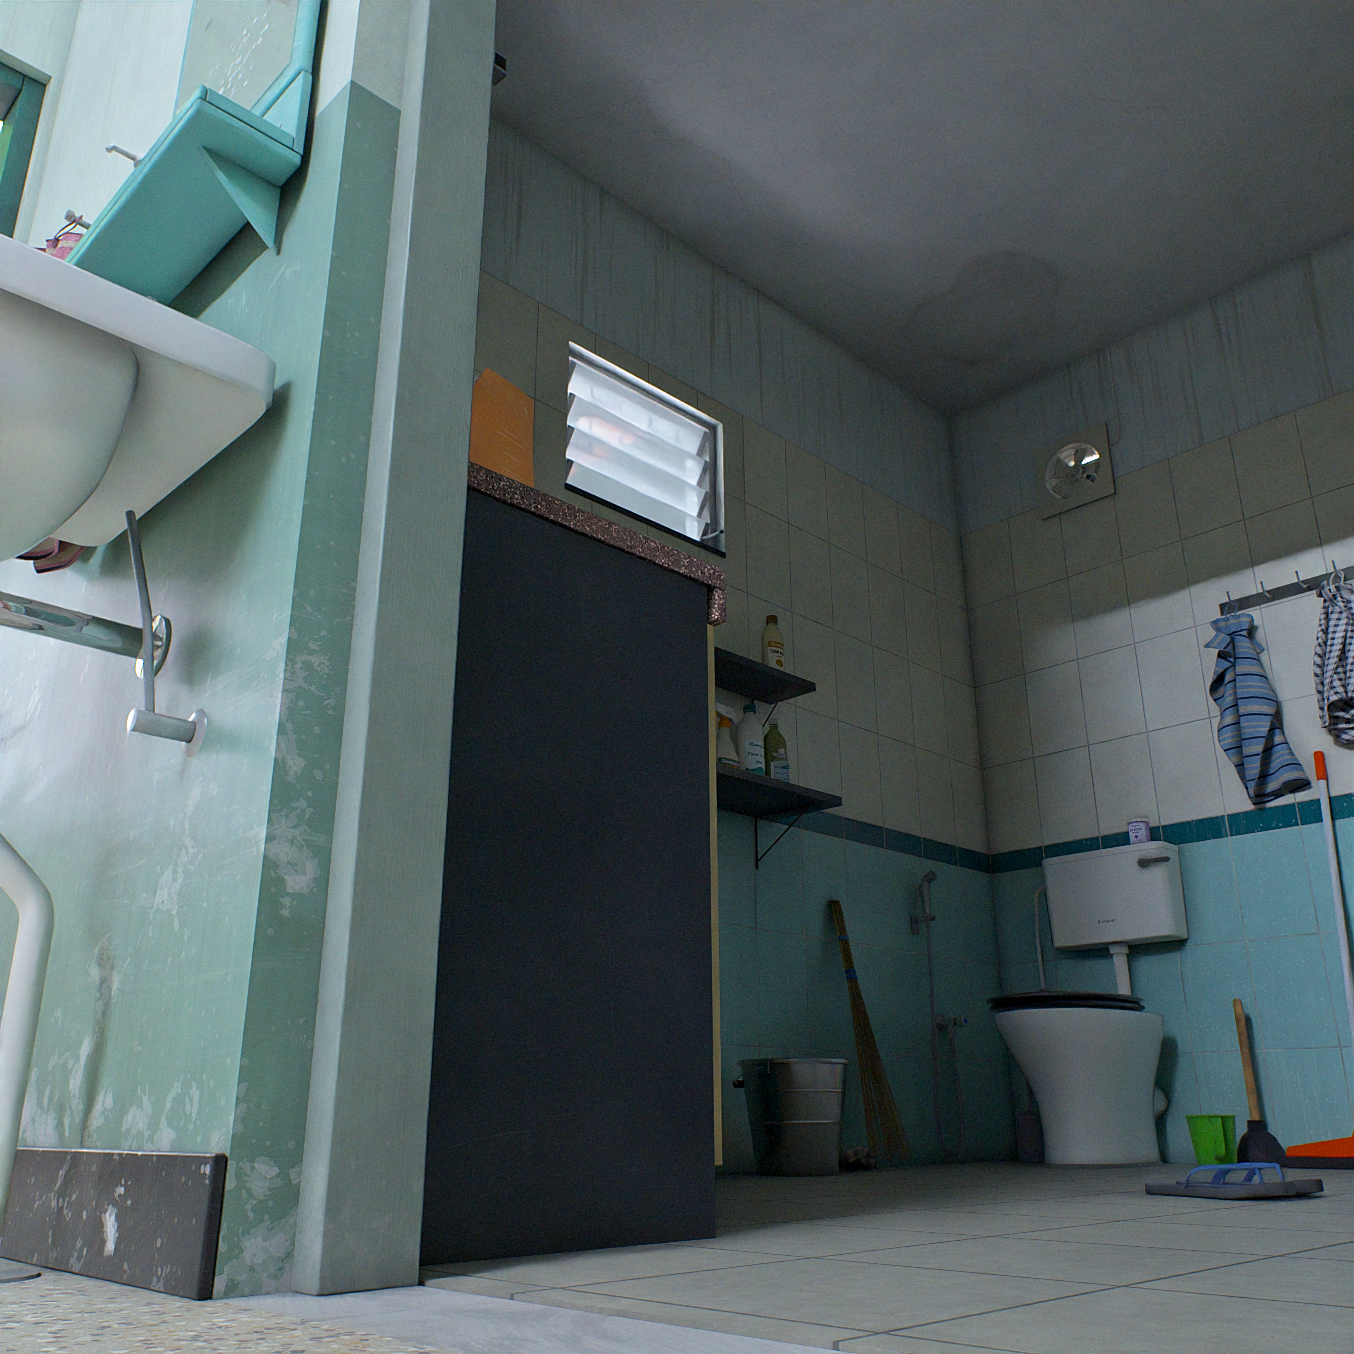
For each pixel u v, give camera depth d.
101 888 1.243
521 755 1.290
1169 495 3.999
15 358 1.033
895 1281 0.952
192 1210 0.919
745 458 3.733
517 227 3.276
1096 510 4.181
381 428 1.170
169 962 1.083
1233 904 3.545
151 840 1.179
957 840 4.038
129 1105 1.071
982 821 4.178
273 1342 0.717
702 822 1.461
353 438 1.171
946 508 4.564
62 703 1.481
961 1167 3.256
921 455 4.530
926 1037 3.650
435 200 1.271
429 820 1.076
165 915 1.113
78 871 1.302
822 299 4.072
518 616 1.336
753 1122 2.843
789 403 3.993
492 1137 1.151
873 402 4.378
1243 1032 3.328
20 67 2.401
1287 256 3.879
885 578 4.128
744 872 3.264
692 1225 1.295
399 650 1.099
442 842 1.080
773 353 4.000
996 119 3.343
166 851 1.146
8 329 1.031
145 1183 0.986
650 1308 0.820
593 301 3.422
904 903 3.741
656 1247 1.218
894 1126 3.186
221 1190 0.913
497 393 1.520
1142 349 4.210
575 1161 1.211
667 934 1.375
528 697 1.317
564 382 3.244
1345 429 3.640
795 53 3.134
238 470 1.247
